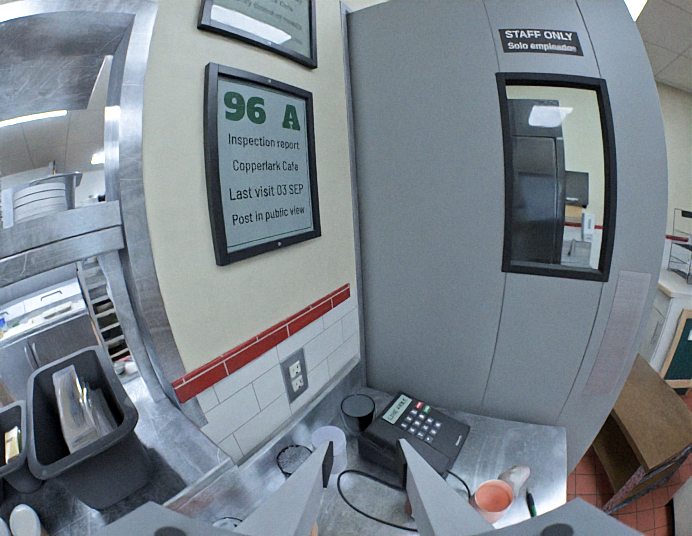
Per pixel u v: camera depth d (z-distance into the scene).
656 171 0.304
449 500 0.066
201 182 0.338
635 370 0.988
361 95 0.630
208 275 0.366
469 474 0.427
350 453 0.527
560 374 0.534
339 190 0.637
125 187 0.242
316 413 0.572
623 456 0.697
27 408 0.127
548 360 0.548
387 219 0.691
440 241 0.634
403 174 0.637
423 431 0.526
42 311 1.190
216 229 0.355
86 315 1.382
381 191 0.679
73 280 1.598
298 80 0.468
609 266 0.423
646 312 0.379
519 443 0.471
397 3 0.491
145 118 0.245
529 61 0.399
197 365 0.352
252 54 0.361
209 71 0.292
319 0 0.464
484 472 0.422
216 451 0.260
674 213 1.164
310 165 0.522
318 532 0.331
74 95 0.283
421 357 0.742
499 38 0.412
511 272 0.558
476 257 0.597
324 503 0.398
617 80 0.294
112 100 0.231
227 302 0.399
